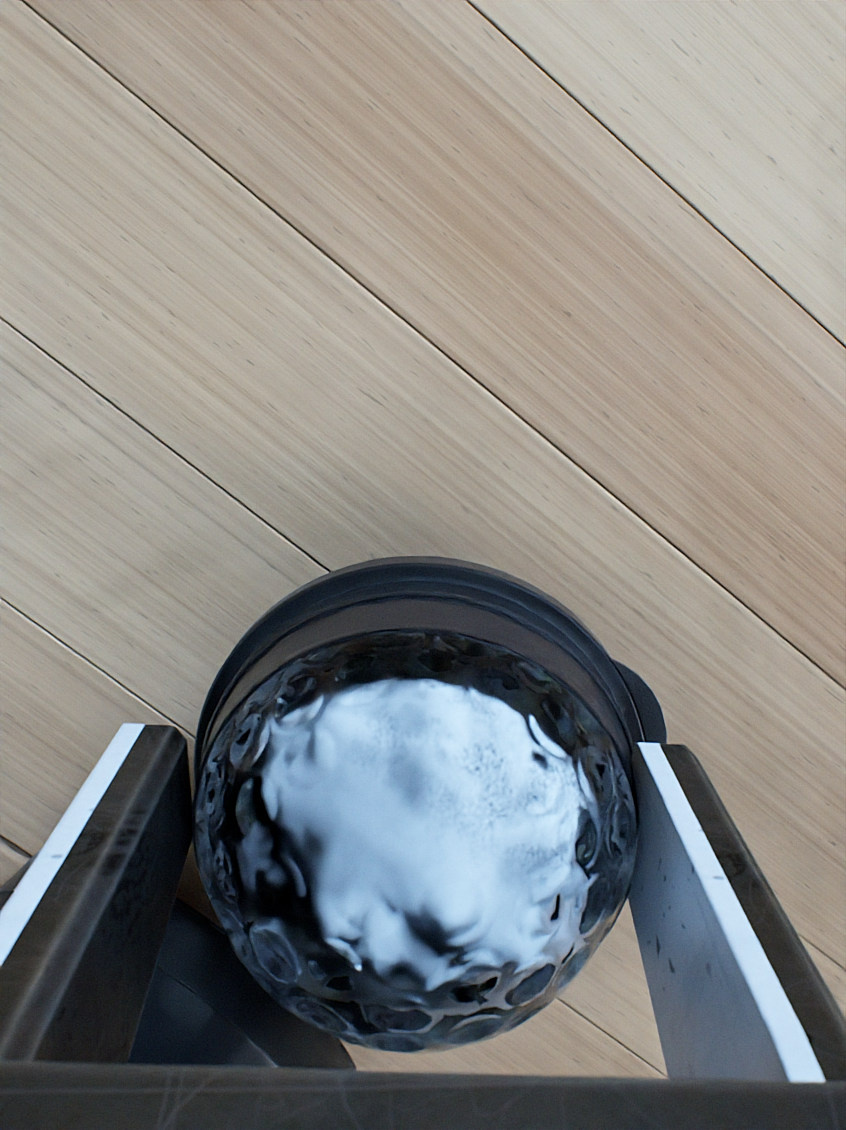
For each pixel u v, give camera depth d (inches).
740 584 6.13
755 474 5.92
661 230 5.53
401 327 5.74
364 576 5.06
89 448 6.02
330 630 4.62
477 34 5.27
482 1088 2.29
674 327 5.68
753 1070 3.11
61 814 6.79
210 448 5.99
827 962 6.92
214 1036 4.80
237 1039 4.85
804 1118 2.26
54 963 3.13
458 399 5.85
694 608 6.18
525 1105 2.26
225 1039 4.82
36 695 6.53
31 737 6.62
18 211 5.63
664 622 6.22
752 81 5.29
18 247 5.69
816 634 6.20
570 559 6.12
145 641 6.39
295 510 6.09
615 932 6.91
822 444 5.85
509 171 5.47
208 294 5.72
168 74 5.39
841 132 5.35
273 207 5.57
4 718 6.59
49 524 6.17
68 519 6.16
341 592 5.09
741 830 6.64
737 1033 3.26
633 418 5.85
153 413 5.94
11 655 6.45
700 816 4.16
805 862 6.69
